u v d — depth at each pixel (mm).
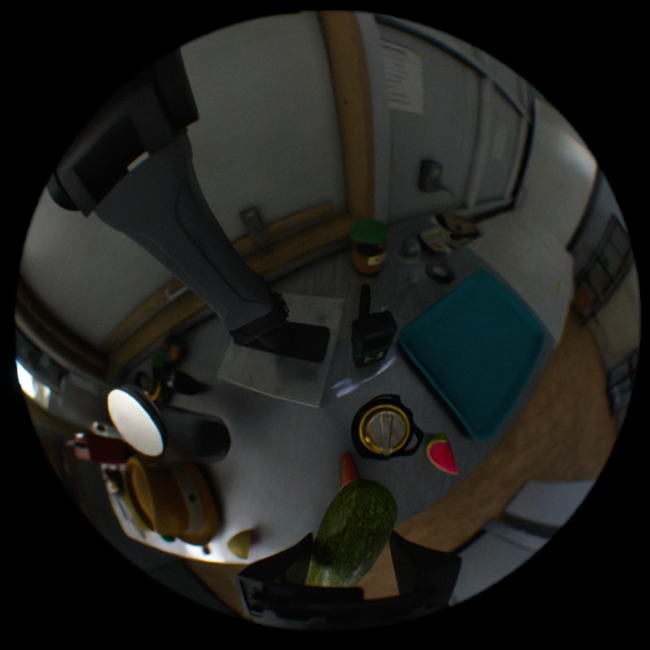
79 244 137
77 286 181
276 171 342
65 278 134
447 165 456
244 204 370
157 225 70
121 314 343
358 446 254
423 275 418
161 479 163
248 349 358
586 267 687
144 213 59
